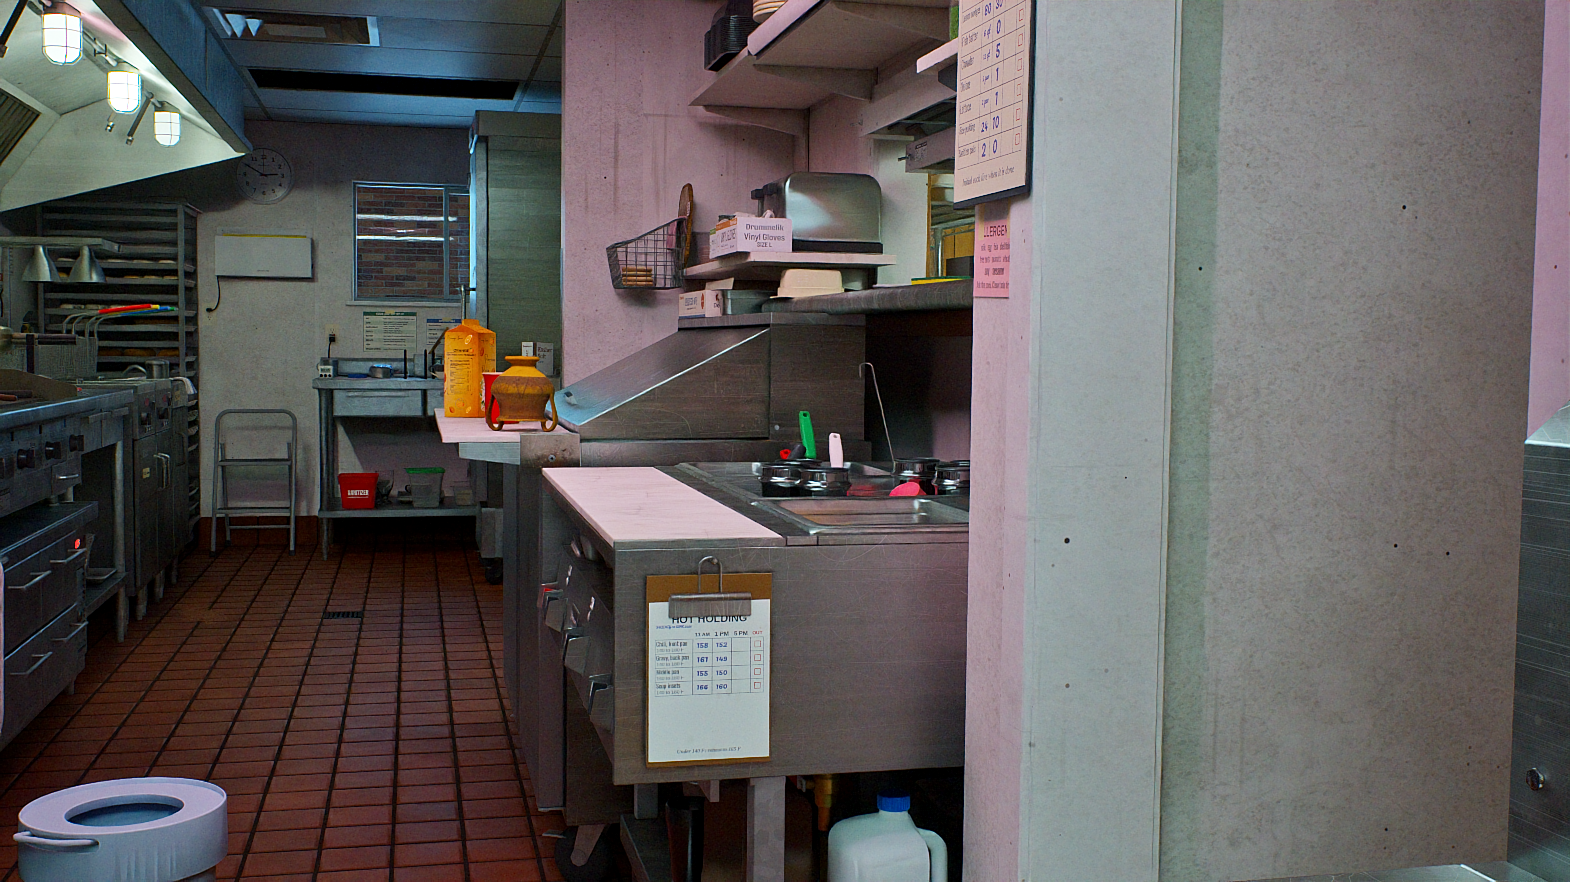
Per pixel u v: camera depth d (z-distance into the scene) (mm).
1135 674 1676
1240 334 1778
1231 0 1748
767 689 1881
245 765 4028
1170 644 1782
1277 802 1828
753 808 1911
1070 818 1669
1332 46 1781
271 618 6141
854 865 1990
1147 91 1635
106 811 2572
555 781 3044
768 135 4526
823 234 3595
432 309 8478
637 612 1849
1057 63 1610
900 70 3545
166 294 8159
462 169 8467
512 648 3811
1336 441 1815
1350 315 1809
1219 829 1812
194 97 5416
